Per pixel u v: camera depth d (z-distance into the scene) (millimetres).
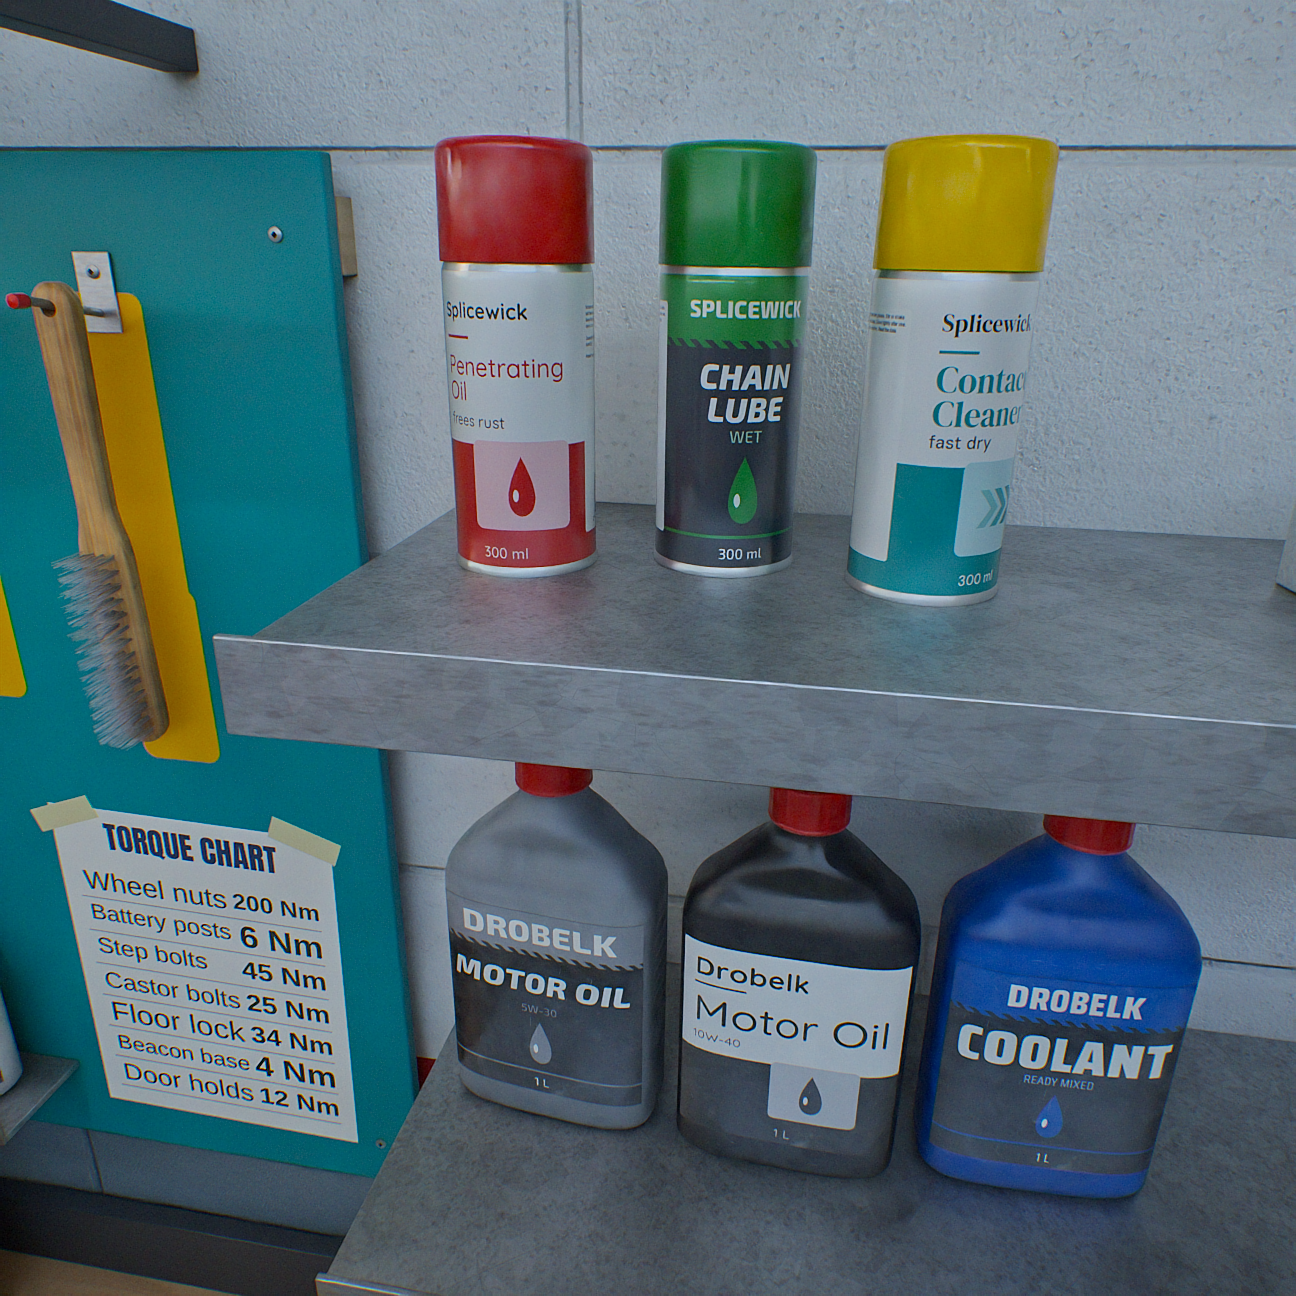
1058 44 462
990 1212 511
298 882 682
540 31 497
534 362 408
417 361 568
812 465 551
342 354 546
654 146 507
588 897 499
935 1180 529
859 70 479
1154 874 604
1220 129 463
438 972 730
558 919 506
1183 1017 473
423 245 544
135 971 741
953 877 628
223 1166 850
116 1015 761
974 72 471
